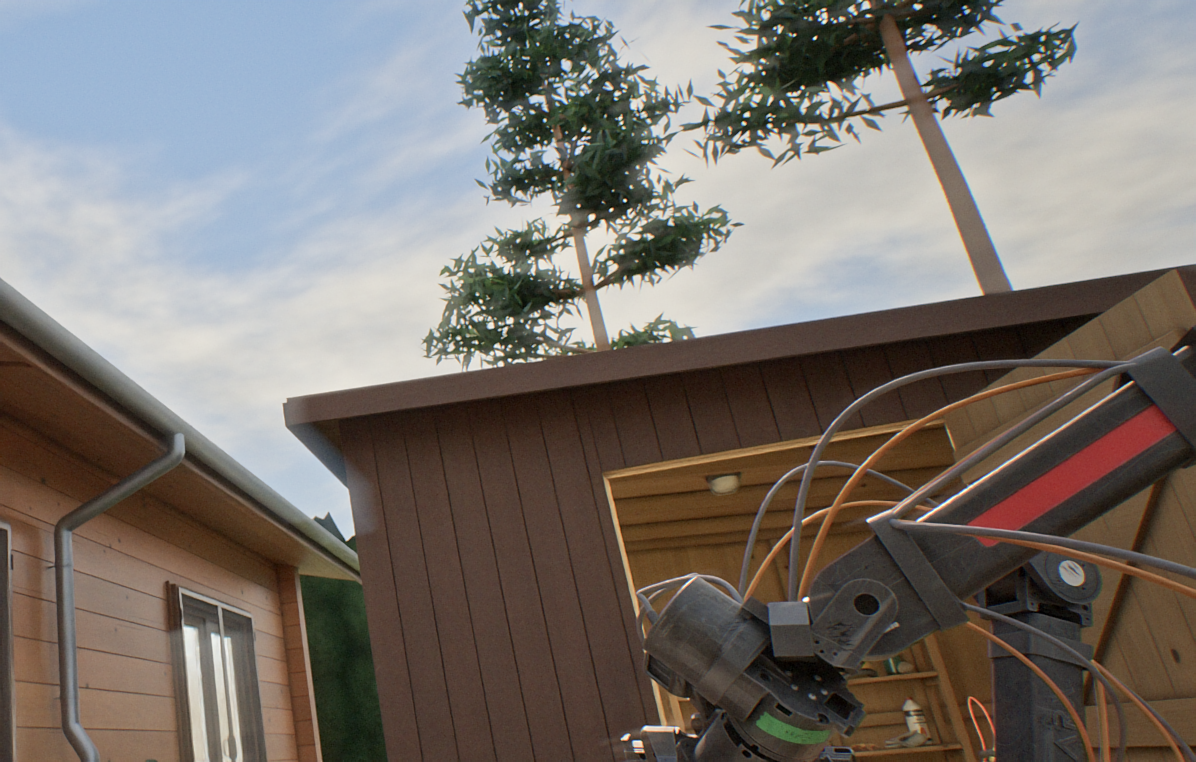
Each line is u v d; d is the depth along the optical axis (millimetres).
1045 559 939
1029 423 594
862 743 5465
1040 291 2959
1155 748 2438
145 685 5147
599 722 3209
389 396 3577
